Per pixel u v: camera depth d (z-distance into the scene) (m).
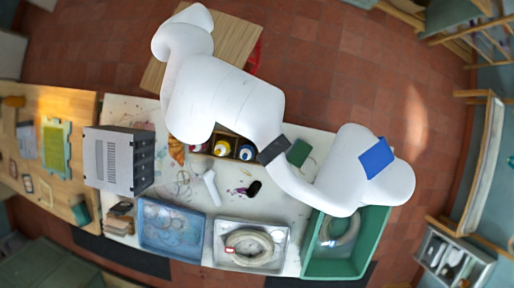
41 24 0.916
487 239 1.354
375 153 0.286
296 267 0.886
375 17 1.581
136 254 1.536
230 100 0.258
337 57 1.588
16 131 0.462
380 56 1.643
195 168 0.748
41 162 0.564
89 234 1.409
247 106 0.260
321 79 1.593
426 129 1.832
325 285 1.913
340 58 1.591
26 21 0.809
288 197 0.825
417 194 1.930
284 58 1.525
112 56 1.254
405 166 0.290
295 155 0.771
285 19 1.472
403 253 2.042
